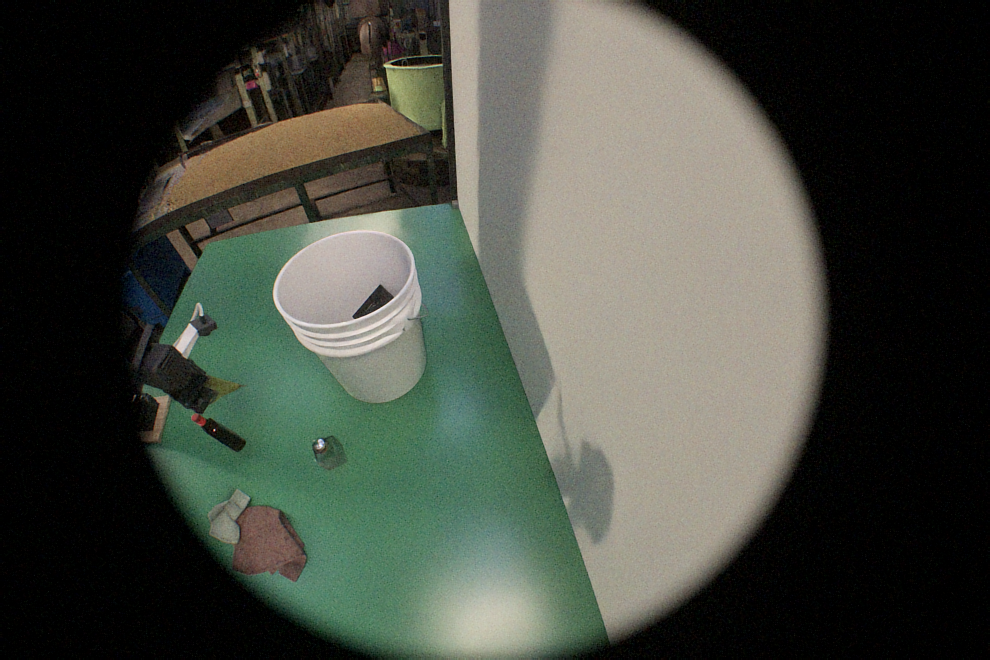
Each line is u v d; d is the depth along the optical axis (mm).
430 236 1349
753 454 207
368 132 1883
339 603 546
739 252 201
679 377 283
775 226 170
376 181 2964
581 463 551
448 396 859
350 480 715
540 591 569
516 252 724
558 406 624
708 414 252
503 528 650
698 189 225
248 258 1274
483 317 1046
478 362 930
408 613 542
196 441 757
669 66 217
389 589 571
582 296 450
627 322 354
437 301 1095
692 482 278
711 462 252
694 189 229
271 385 879
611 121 310
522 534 642
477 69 754
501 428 800
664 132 245
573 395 542
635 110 271
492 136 745
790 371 173
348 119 1957
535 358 720
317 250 729
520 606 552
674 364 288
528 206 598
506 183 707
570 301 492
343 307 874
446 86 1119
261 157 1672
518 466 738
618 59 272
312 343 632
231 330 1015
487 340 983
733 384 223
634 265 324
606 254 372
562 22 344
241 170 1626
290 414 822
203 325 511
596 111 330
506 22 509
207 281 1184
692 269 248
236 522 622
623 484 412
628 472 396
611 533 464
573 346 509
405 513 670
